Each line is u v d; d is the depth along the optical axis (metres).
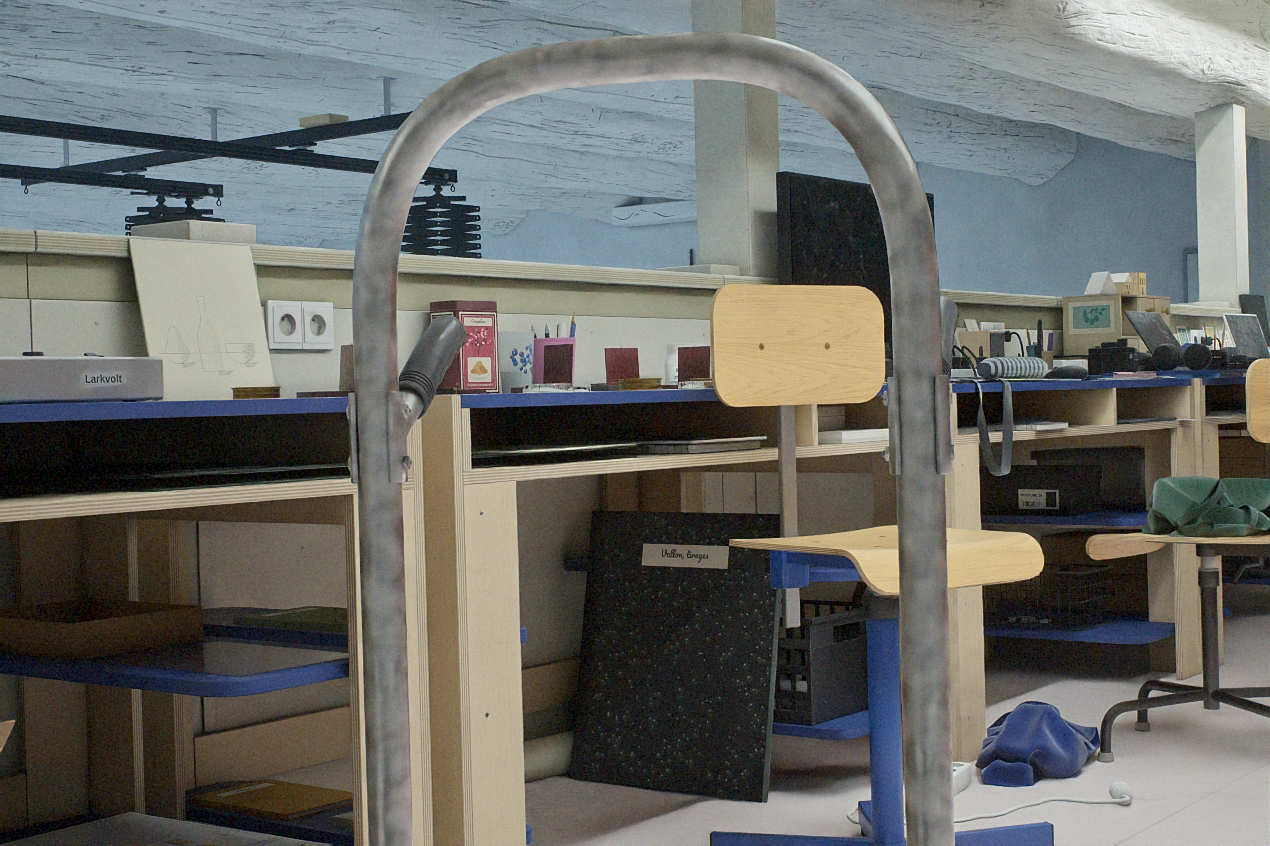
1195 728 3.984
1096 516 4.609
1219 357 5.910
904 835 3.098
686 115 7.936
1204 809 3.227
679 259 12.482
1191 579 4.687
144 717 2.892
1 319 2.770
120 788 2.808
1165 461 4.757
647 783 3.516
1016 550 2.799
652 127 9.222
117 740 2.809
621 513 3.652
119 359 2.202
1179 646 4.634
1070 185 10.786
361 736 2.339
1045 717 3.540
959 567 2.723
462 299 3.601
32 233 2.795
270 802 2.834
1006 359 4.313
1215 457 4.841
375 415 1.290
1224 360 5.916
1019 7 5.470
